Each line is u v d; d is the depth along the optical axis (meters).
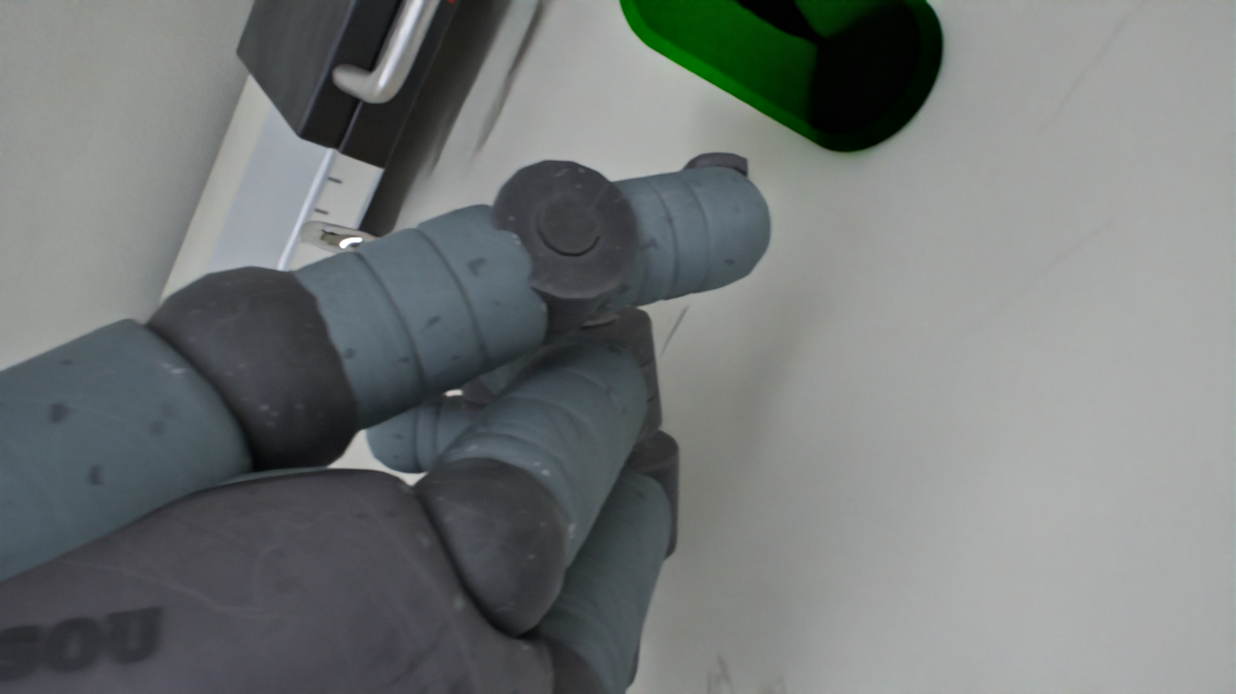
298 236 0.264
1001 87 0.142
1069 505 0.122
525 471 0.087
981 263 0.138
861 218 0.156
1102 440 0.121
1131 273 0.122
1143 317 0.120
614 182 0.109
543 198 0.100
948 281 0.142
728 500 0.164
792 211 0.167
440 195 0.266
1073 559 0.120
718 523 0.165
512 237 0.097
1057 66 0.136
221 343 0.082
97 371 0.077
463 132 0.264
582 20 0.231
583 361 0.111
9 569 0.067
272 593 0.069
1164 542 0.113
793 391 0.159
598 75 0.221
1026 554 0.125
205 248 0.418
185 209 0.453
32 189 0.415
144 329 0.082
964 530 0.132
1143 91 0.126
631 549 0.113
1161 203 0.121
